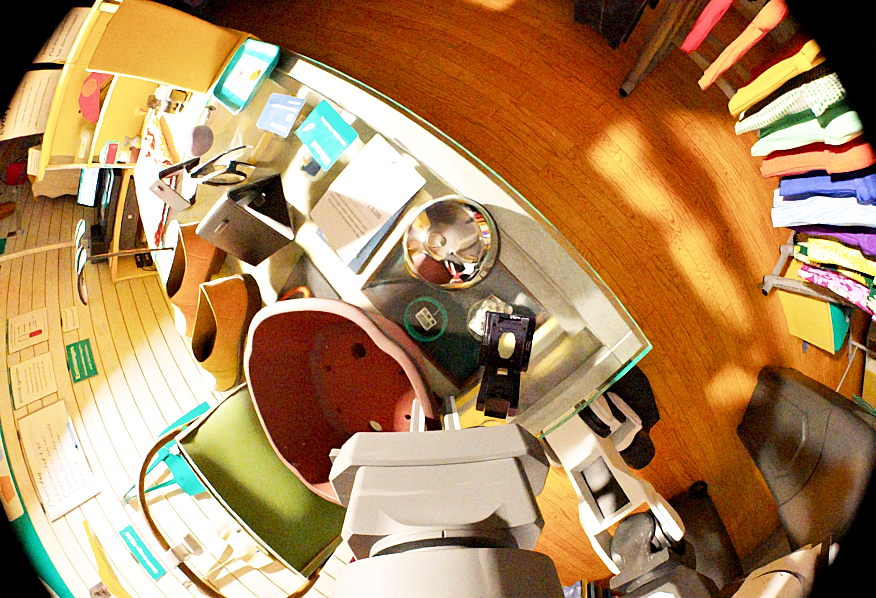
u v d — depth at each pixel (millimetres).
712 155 655
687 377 910
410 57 990
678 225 816
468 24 859
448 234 188
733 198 659
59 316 414
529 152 965
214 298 254
